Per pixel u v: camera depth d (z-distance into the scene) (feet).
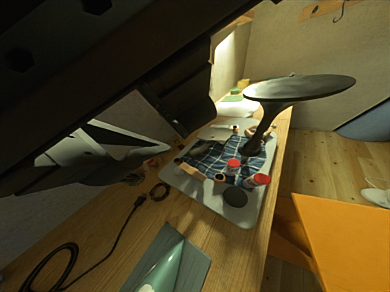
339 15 1.995
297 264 1.854
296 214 2.375
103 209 1.013
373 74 2.436
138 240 0.750
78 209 1.085
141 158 0.174
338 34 2.175
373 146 3.218
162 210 0.877
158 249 0.674
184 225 0.758
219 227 0.703
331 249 0.651
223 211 0.693
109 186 1.236
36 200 0.808
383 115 2.809
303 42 2.459
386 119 2.789
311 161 3.294
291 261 1.894
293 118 4.263
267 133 1.078
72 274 0.687
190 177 0.965
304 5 2.056
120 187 1.184
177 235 0.708
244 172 0.877
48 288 0.660
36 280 0.705
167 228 0.753
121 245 0.750
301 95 0.239
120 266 0.664
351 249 0.634
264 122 0.451
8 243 0.783
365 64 2.361
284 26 2.374
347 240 0.664
